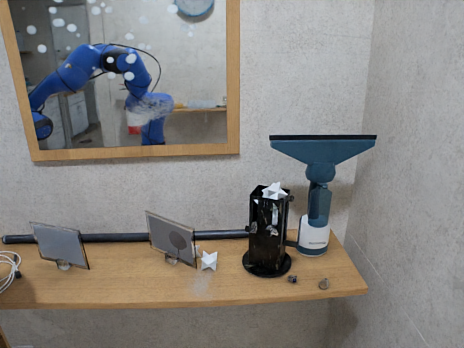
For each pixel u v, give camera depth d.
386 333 0.766
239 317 1.157
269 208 0.747
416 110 0.632
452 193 0.536
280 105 0.855
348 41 0.798
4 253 0.861
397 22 0.672
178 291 0.746
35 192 0.893
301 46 0.796
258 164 0.919
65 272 0.795
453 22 0.506
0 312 1.068
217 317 1.148
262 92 0.837
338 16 0.771
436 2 0.542
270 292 0.744
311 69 0.822
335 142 0.764
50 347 1.158
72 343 1.156
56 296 0.711
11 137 0.822
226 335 1.193
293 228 1.016
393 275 0.741
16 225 0.932
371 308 0.852
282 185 0.952
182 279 0.787
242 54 0.793
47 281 0.759
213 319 1.151
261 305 1.141
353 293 0.752
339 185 0.968
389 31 0.708
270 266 0.810
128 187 0.913
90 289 0.740
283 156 0.915
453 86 0.518
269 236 0.711
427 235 0.610
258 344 1.230
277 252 0.785
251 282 0.778
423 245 0.624
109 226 0.959
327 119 0.881
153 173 0.903
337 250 0.899
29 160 0.853
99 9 0.701
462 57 0.492
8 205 0.902
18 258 0.842
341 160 0.784
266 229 0.713
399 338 0.706
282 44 0.790
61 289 0.734
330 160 0.782
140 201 0.934
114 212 0.942
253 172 0.927
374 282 0.838
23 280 0.758
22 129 0.816
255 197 0.750
